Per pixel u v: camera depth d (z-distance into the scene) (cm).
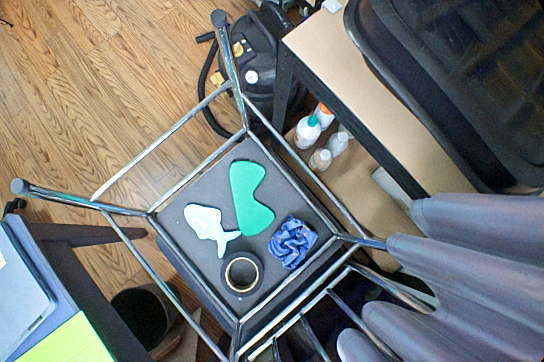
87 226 83.5
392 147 38.8
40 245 55.6
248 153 78.4
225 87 52.8
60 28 144.3
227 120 134.1
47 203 129.8
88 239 80.9
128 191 129.9
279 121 70.0
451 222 33.4
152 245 126.1
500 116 31.2
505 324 27.1
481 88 31.7
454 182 37.9
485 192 34.2
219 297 71.8
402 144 38.8
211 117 130.9
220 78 97.0
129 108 136.0
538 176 30.0
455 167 38.2
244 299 72.8
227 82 52.8
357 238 57.1
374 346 35.9
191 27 141.9
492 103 31.4
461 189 37.7
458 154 35.0
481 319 31.6
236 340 59.2
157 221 76.1
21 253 53.0
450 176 38.0
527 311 17.9
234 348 55.4
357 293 93.8
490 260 22.9
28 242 54.6
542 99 31.8
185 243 75.1
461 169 34.7
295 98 119.3
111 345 53.0
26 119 136.6
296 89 111.4
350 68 40.6
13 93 139.1
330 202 95.1
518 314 20.1
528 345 23.6
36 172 132.2
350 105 39.8
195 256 74.6
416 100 36.1
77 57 141.1
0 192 131.1
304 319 64.5
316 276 78.2
